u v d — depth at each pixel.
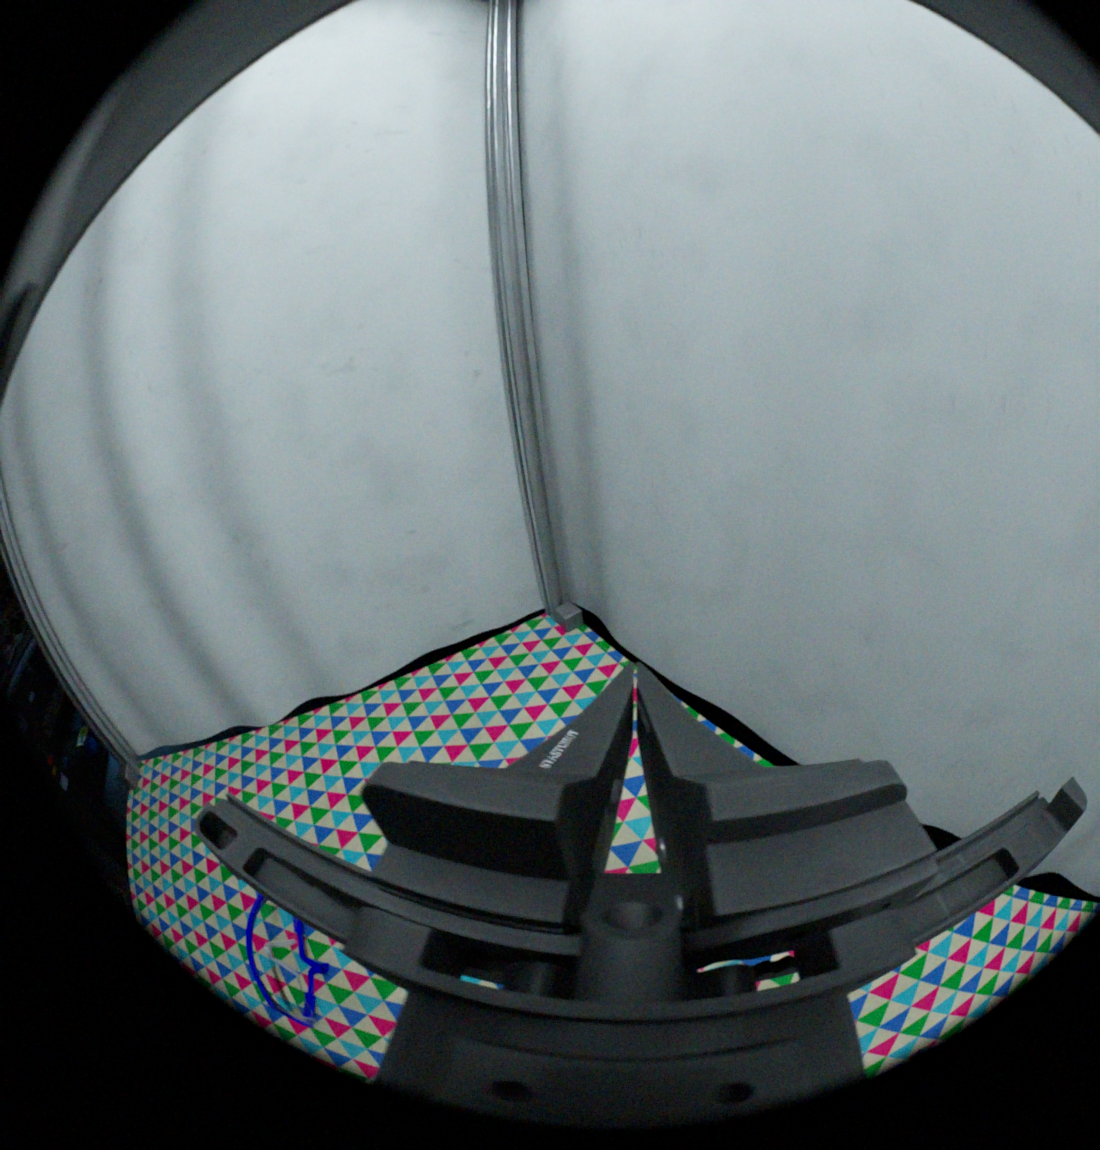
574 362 0.410
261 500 0.306
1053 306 0.086
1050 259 0.078
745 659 0.335
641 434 0.350
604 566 0.473
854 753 0.242
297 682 0.369
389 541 0.427
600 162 0.276
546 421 0.488
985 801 0.145
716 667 0.368
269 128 0.184
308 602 0.357
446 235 0.363
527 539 0.534
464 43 0.264
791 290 0.208
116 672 0.170
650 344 0.309
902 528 0.191
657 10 0.159
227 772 0.234
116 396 0.163
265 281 0.260
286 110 0.186
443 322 0.393
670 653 0.414
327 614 0.376
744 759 0.059
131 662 0.192
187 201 0.158
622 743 0.083
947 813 0.173
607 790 0.066
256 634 0.327
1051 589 0.115
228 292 0.232
